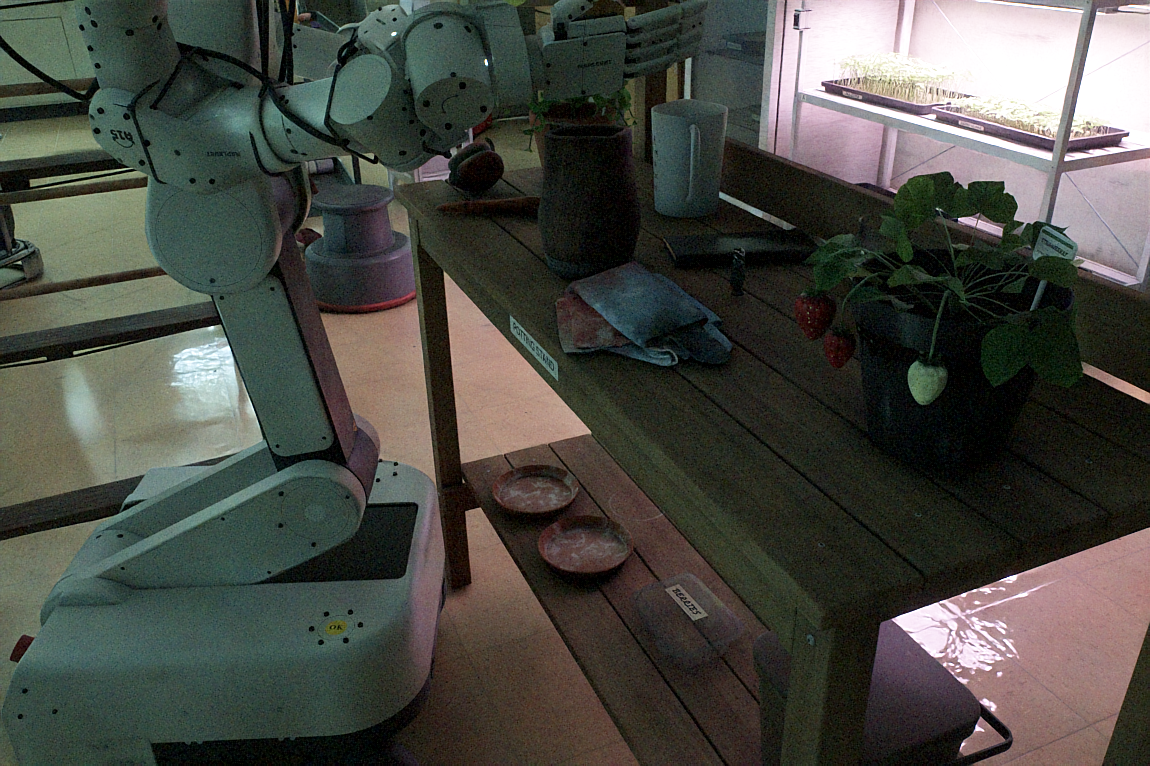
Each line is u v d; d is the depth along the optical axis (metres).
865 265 0.829
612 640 1.446
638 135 1.740
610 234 1.167
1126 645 1.793
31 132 6.050
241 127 0.975
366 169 5.047
